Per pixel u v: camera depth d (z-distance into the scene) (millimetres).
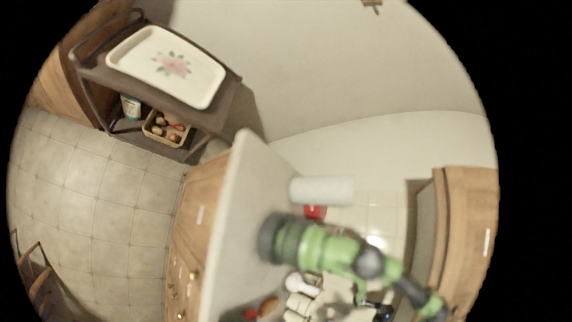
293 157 949
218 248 261
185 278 457
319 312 502
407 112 376
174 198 950
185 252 512
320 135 814
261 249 328
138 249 730
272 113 809
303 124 842
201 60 369
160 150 758
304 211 579
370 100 457
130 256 680
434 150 268
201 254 396
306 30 257
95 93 283
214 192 433
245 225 316
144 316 648
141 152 749
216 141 1210
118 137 534
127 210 692
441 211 141
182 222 651
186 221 597
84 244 436
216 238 273
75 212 408
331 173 704
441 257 110
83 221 450
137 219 743
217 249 260
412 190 359
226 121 983
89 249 459
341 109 604
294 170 498
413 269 253
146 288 725
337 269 220
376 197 487
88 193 486
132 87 219
